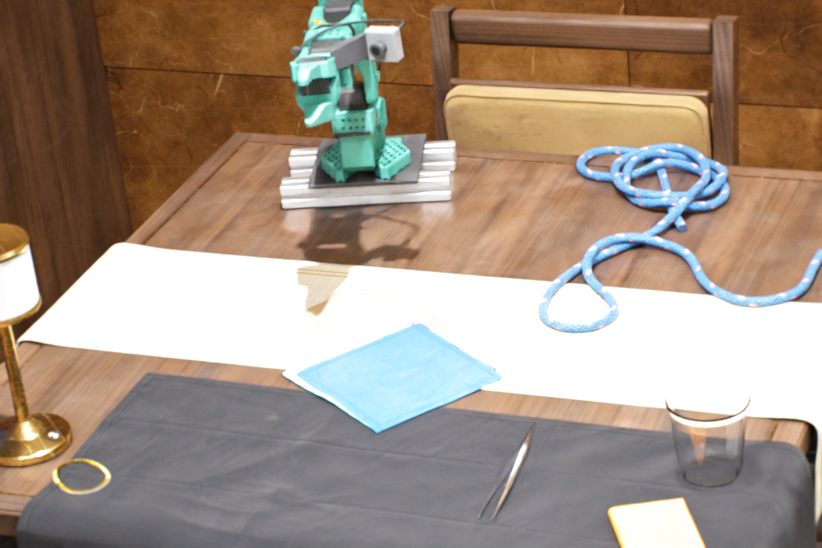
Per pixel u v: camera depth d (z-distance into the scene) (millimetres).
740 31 3296
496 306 2568
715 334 2463
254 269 2709
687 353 2433
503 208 2790
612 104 2956
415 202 2830
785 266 2585
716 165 2805
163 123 3744
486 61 3471
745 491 2182
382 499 2240
